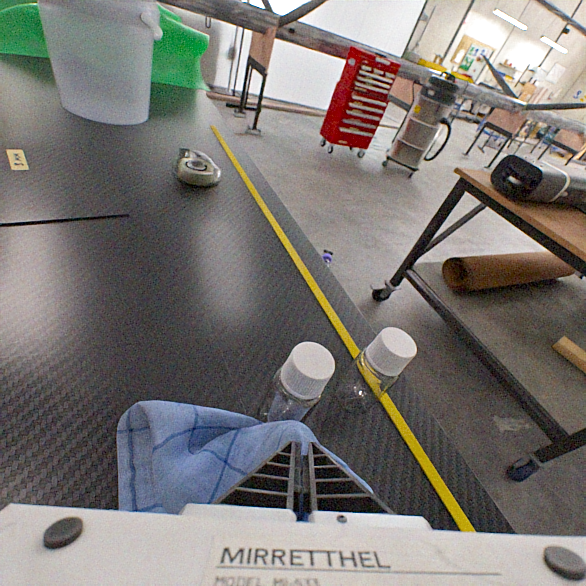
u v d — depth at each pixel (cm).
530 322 189.1
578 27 1031.5
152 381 25.7
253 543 5.6
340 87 375.2
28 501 18.5
